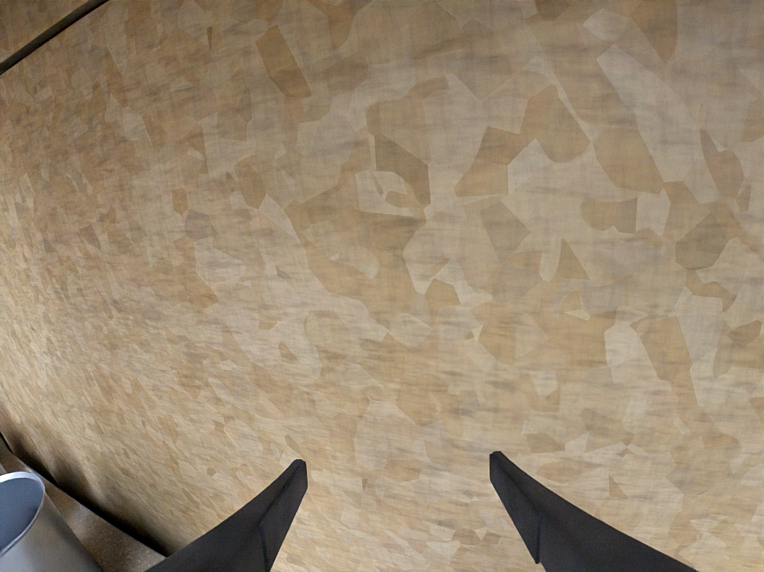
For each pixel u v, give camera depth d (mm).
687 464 142
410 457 194
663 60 98
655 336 130
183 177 180
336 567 267
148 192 192
